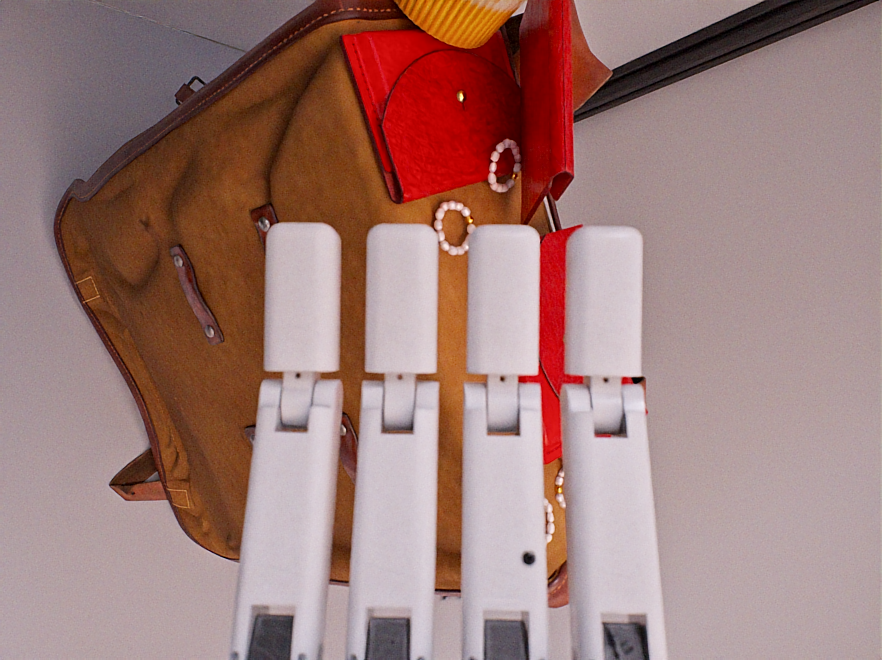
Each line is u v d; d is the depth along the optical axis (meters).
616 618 0.735
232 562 0.586
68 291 0.515
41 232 0.506
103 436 0.523
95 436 0.519
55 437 0.500
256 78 0.289
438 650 0.739
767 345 0.617
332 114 0.266
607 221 0.751
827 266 0.579
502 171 0.303
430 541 0.114
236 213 0.320
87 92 0.538
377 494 0.116
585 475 0.117
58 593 0.493
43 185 0.510
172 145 0.339
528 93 0.292
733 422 0.640
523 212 0.301
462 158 0.284
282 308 0.123
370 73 0.259
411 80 0.267
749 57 0.633
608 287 0.121
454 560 0.333
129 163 0.376
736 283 0.640
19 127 0.502
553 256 0.307
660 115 0.703
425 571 0.112
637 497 0.115
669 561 0.688
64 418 0.506
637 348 0.122
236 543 0.494
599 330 0.121
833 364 0.575
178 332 0.404
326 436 0.121
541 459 0.119
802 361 0.594
